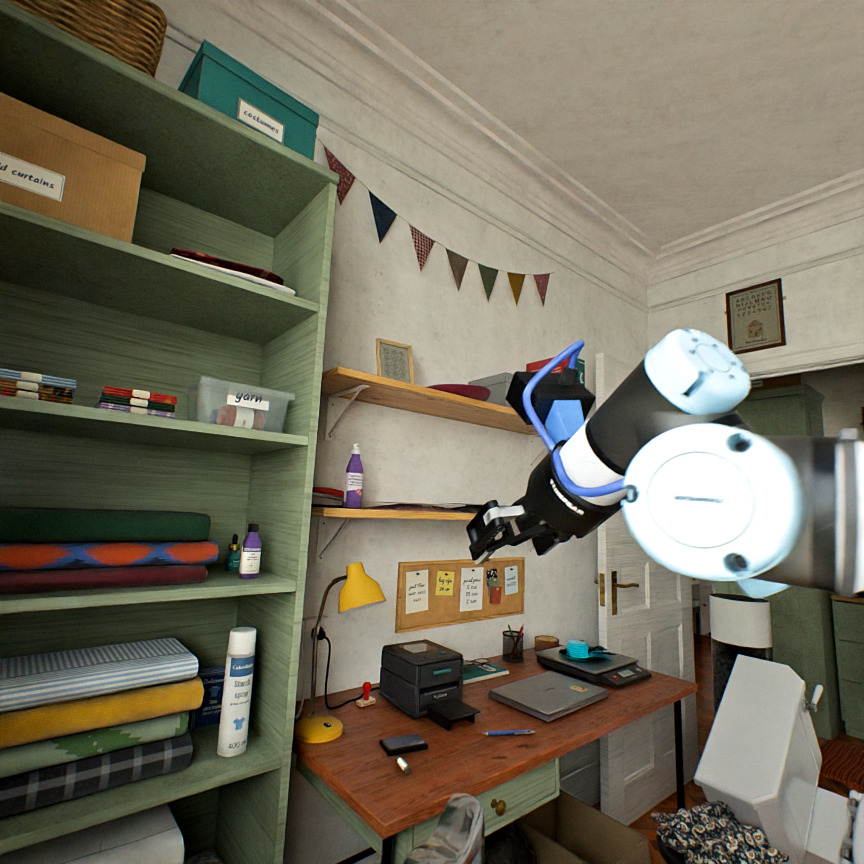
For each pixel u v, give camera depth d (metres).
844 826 1.479
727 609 2.201
